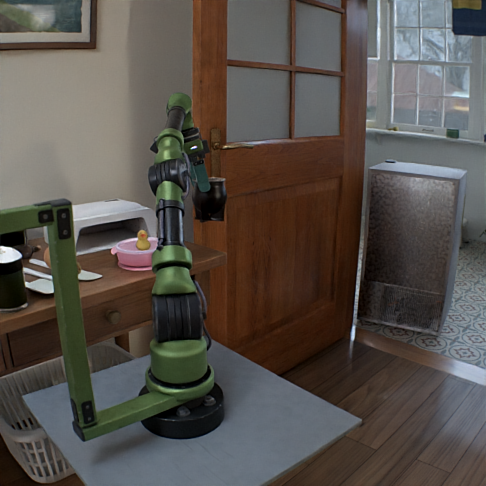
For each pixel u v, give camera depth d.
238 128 1.719
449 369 2.203
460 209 2.497
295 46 1.829
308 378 2.184
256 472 0.802
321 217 2.177
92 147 1.589
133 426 0.922
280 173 1.907
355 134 2.245
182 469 0.806
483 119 4.135
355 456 1.652
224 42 1.562
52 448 1.183
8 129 1.359
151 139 1.755
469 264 3.701
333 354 2.393
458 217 2.446
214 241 1.725
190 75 1.815
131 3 1.554
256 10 1.655
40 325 1.036
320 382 2.149
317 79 1.986
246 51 1.665
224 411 0.981
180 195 1.013
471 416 1.826
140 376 1.104
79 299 0.717
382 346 2.459
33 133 1.423
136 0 1.564
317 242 2.194
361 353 2.395
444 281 2.430
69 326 0.715
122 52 1.582
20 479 1.220
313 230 2.152
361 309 2.712
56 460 1.206
